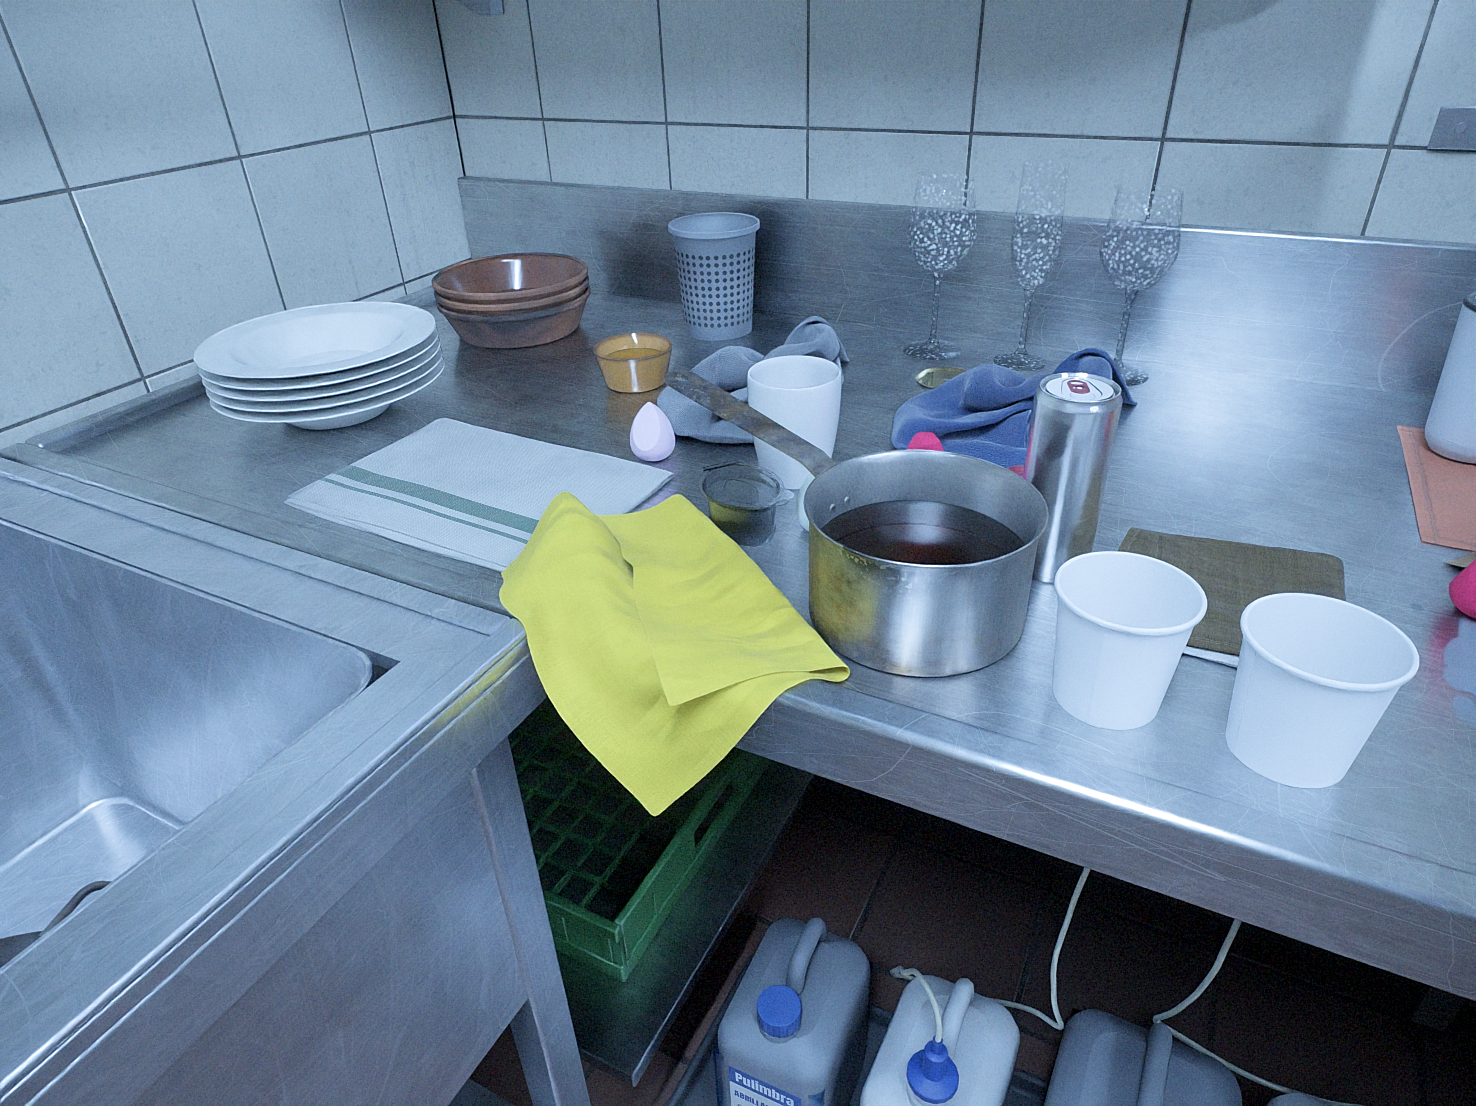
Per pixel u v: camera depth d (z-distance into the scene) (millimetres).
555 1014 823
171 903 439
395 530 777
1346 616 517
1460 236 890
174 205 1034
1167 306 1020
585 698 624
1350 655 521
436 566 711
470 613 634
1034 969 1374
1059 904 1467
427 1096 683
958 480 677
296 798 494
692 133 1202
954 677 599
